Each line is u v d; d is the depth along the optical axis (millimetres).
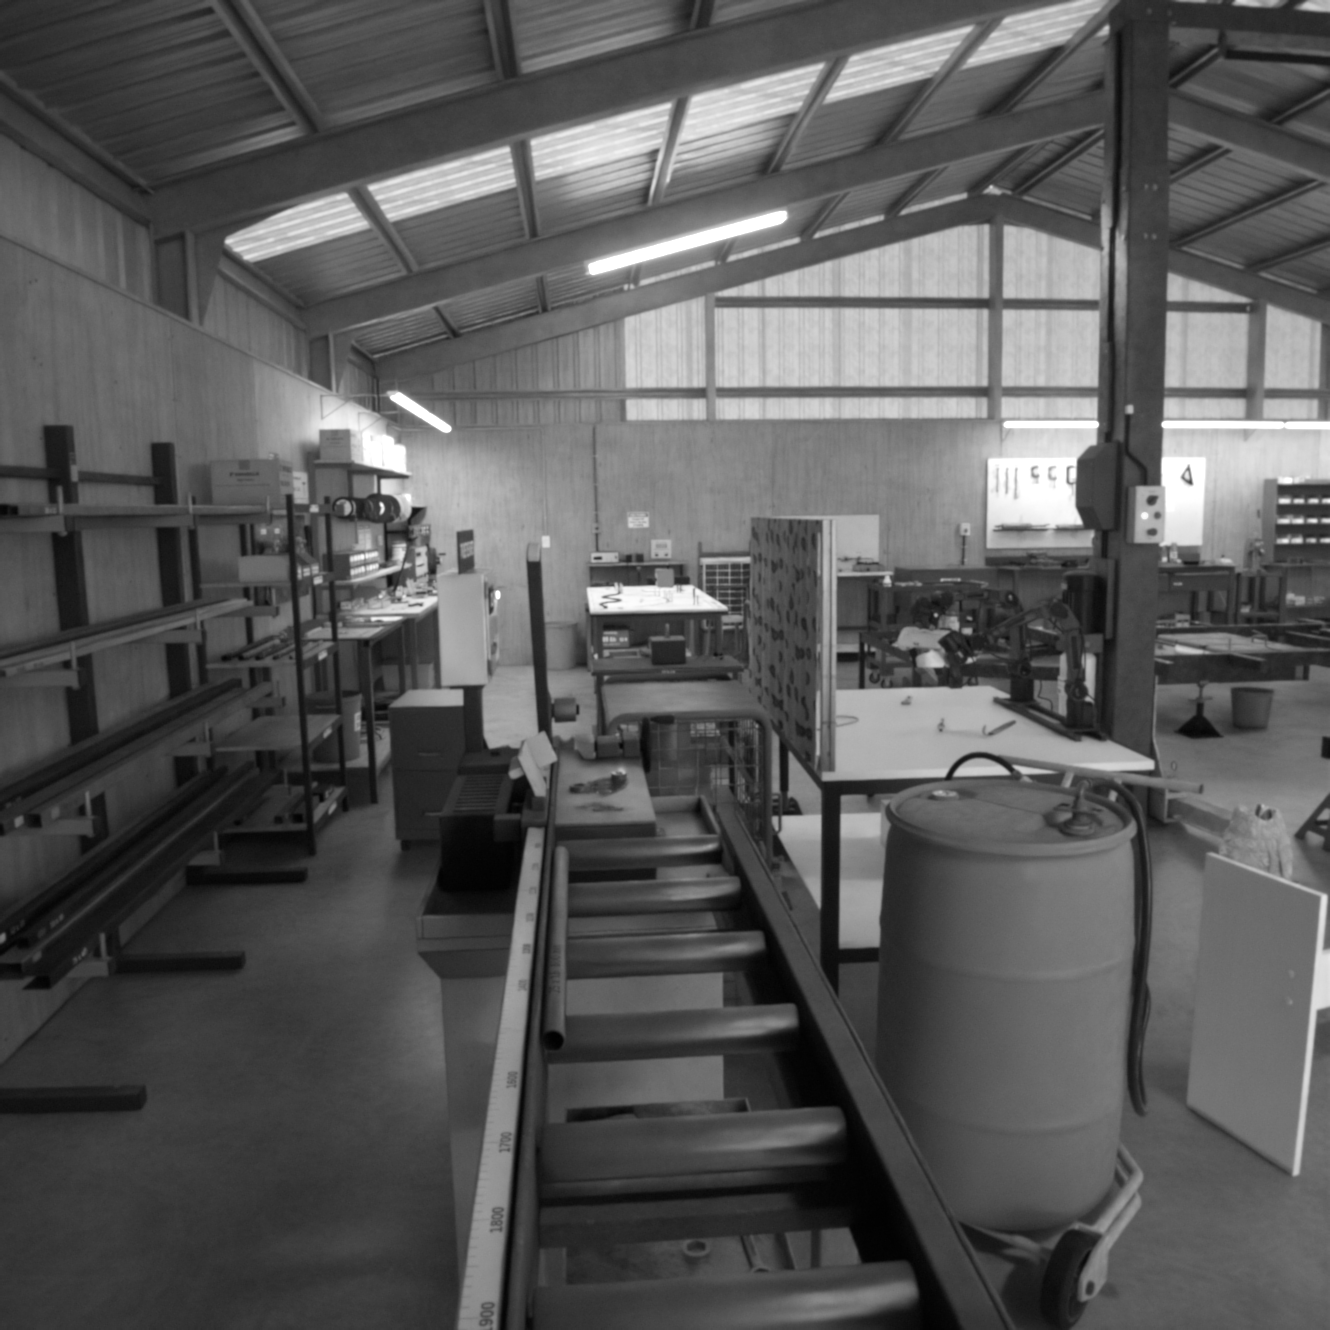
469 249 7727
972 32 5985
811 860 3987
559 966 1218
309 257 6813
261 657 4840
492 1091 948
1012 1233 2124
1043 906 1999
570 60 4944
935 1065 2116
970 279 10958
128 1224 2294
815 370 10966
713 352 10598
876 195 9800
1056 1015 2022
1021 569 10395
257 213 4810
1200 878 4356
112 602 3853
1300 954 2338
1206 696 8478
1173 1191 2349
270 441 5957
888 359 11007
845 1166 1044
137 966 3610
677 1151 923
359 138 4831
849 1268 750
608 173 6887
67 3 3313
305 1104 2792
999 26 6075
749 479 10819
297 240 6382
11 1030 3043
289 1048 3095
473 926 1877
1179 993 3329
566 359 10760
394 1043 3123
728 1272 1375
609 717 3145
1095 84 7960
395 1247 2228
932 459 10935
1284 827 4135
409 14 4072
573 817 1904
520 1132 918
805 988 1178
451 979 1945
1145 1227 2232
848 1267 752
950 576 10493
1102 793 5222
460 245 7594
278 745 4814
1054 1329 1954
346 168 4844
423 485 10579
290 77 4288
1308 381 11413
